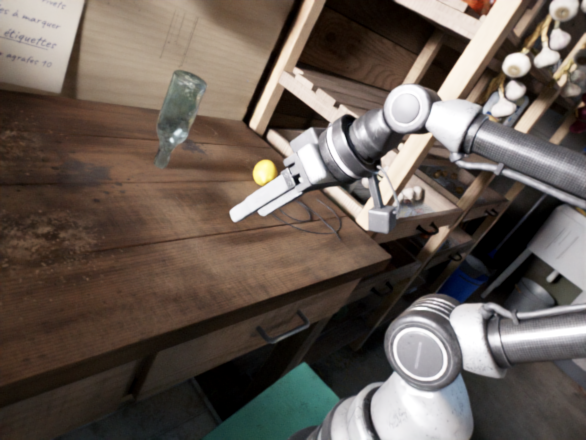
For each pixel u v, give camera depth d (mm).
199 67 1015
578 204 319
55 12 738
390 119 382
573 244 2709
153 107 1002
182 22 912
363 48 1438
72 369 415
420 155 940
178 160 849
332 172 420
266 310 650
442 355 367
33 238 511
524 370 2563
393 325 394
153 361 554
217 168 900
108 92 903
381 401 422
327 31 1270
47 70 788
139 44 880
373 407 430
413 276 1765
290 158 431
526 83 1445
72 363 409
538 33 887
